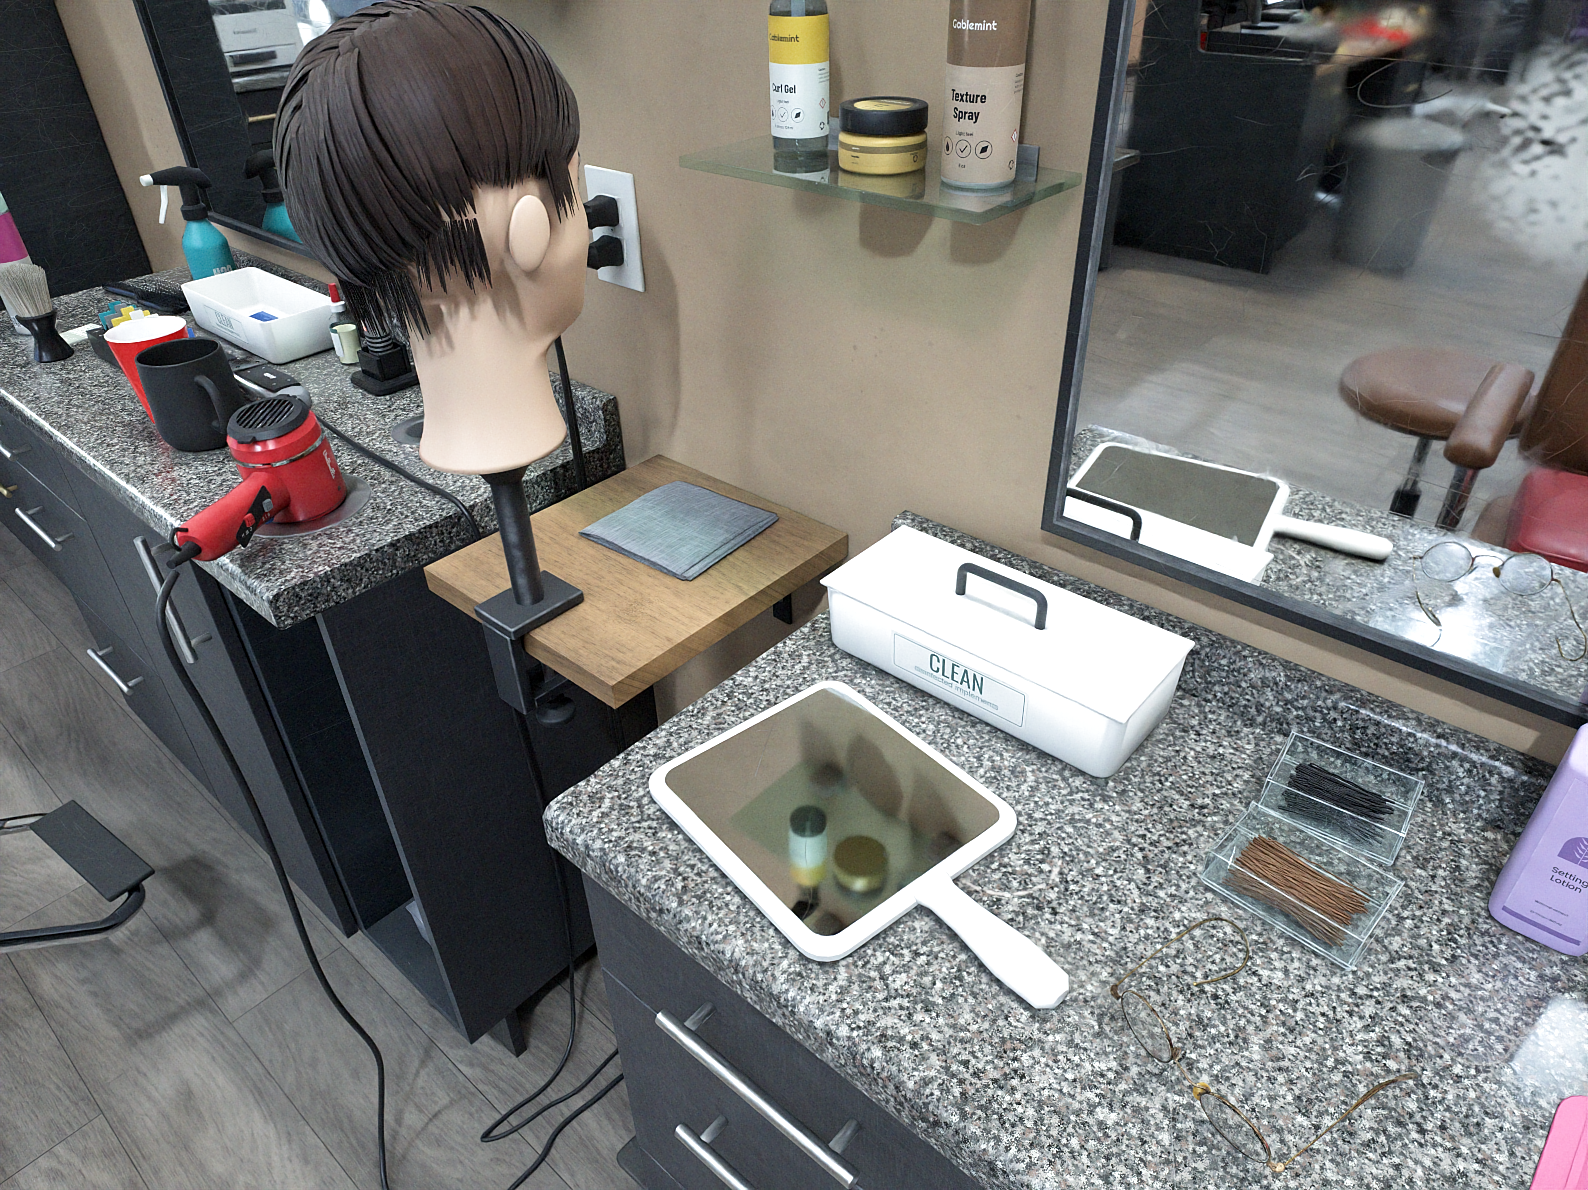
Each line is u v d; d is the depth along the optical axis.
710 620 0.895
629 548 0.977
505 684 0.924
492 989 1.377
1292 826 0.690
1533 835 0.588
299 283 1.531
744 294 0.960
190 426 1.153
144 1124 1.404
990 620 0.776
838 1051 0.576
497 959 1.362
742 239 0.931
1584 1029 0.565
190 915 1.692
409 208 0.628
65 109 1.794
